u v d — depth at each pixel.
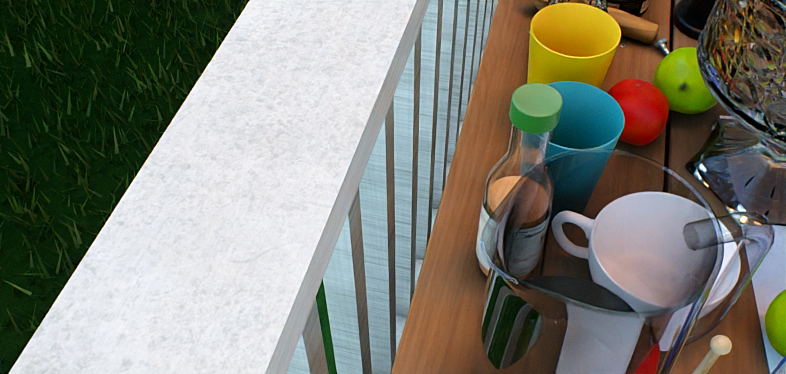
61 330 0.369
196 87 0.484
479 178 0.692
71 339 0.366
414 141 0.939
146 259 0.396
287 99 0.475
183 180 0.432
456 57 1.284
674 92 0.703
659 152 0.708
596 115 0.622
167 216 0.415
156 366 0.356
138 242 0.404
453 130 1.423
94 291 0.384
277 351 0.366
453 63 1.171
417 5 0.548
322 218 0.412
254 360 0.357
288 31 0.520
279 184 0.429
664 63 0.713
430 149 1.113
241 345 0.362
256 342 0.363
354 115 0.464
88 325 0.371
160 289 0.384
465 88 1.499
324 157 0.442
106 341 0.365
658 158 0.703
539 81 0.677
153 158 0.444
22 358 0.360
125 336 0.366
